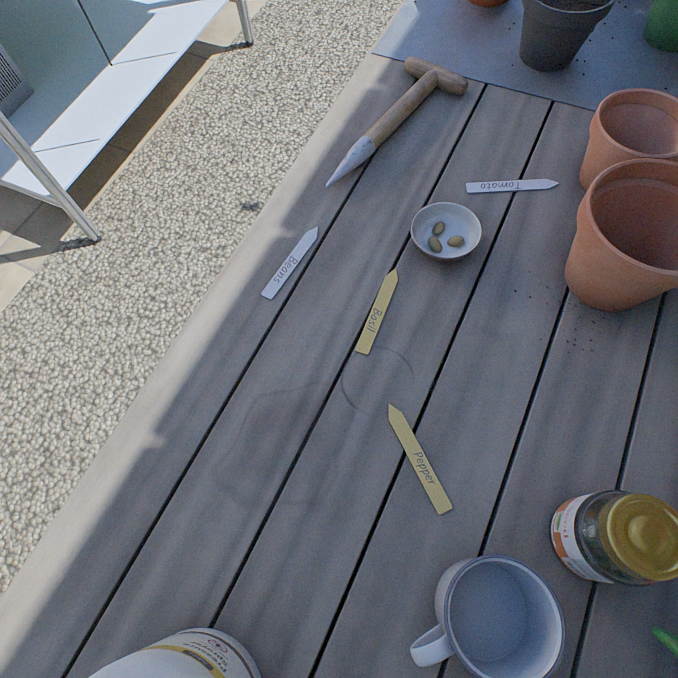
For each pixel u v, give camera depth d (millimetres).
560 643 348
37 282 1649
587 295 529
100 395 1455
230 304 576
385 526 460
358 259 592
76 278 1646
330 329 553
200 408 522
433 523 458
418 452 485
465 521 457
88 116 1659
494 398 507
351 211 625
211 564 455
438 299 561
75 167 1558
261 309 570
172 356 551
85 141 1607
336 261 593
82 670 424
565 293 575
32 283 1648
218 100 1987
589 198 462
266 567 451
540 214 604
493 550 445
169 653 326
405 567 444
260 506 475
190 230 1704
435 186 656
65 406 1447
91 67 1772
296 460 508
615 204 520
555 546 430
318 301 570
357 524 462
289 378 530
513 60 726
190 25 1844
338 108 708
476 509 461
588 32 653
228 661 366
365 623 427
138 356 1504
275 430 506
